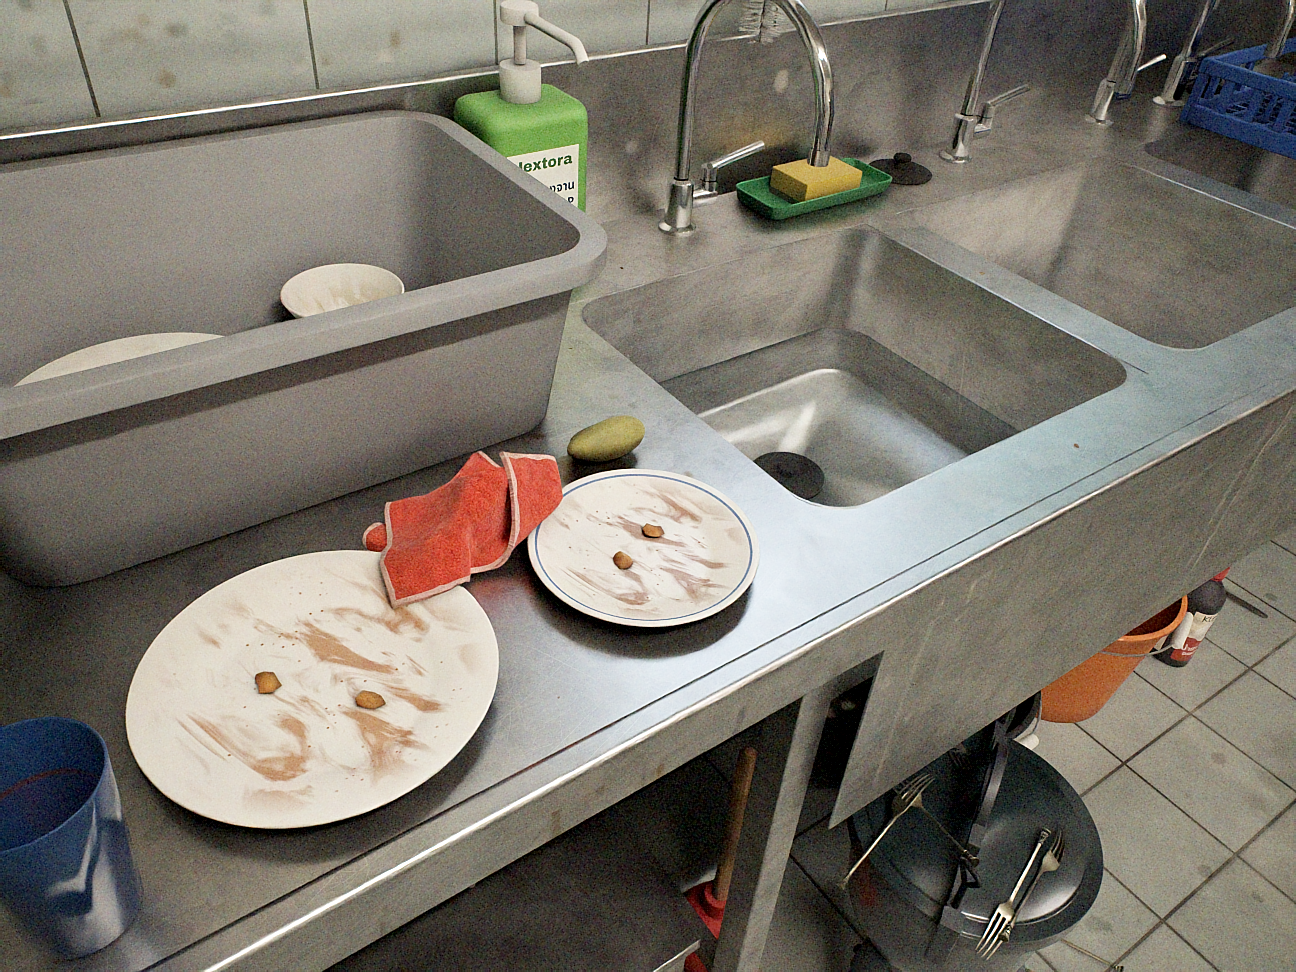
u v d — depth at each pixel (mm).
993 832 1167
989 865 1137
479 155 937
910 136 1514
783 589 771
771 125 1340
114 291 926
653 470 846
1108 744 1757
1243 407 989
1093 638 1112
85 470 670
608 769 634
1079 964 1449
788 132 1365
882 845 1158
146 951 532
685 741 674
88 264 904
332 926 550
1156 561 1089
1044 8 1532
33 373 862
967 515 855
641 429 877
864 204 1359
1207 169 1774
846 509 853
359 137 991
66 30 860
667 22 1195
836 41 1326
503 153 1013
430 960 1083
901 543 822
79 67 880
